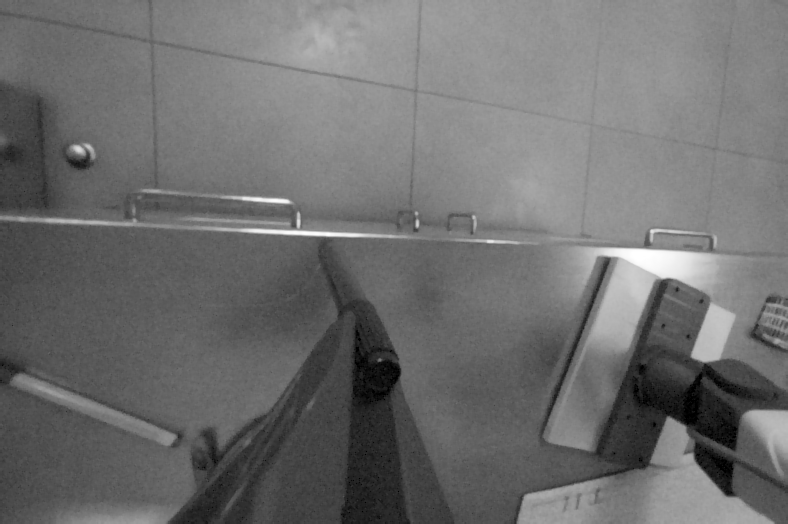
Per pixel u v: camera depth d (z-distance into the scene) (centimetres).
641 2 138.0
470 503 39.0
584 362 39.8
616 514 46.0
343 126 108.3
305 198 107.3
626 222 148.3
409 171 116.5
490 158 125.2
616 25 135.5
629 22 137.3
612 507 45.6
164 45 92.0
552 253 38.6
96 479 27.6
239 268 29.0
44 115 86.4
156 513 29.2
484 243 35.9
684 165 155.2
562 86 131.1
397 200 116.4
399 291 33.6
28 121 82.1
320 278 31.2
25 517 26.4
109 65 89.1
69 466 26.9
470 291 36.0
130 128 91.8
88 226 25.6
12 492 26.0
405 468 12.1
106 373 26.9
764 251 179.7
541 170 132.3
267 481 8.6
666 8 142.2
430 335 35.2
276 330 30.5
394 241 32.9
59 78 86.5
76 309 25.9
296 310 30.8
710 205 163.3
